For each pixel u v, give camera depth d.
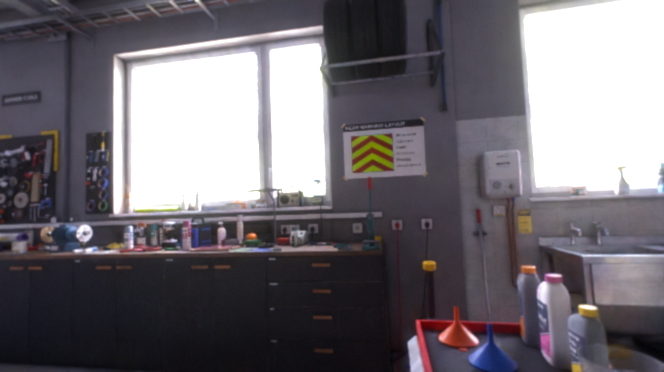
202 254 2.532
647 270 1.988
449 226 2.743
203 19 3.362
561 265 2.393
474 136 2.801
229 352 2.464
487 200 2.754
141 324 2.617
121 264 2.681
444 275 2.730
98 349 2.679
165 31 3.441
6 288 2.885
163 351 2.569
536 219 2.676
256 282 2.453
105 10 3.182
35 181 3.522
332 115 2.987
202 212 3.217
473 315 2.727
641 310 2.507
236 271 2.488
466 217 2.778
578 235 2.470
